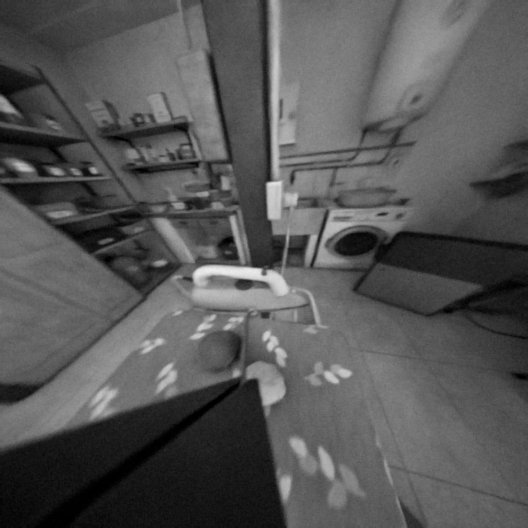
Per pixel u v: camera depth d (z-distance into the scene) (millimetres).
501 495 500
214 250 1945
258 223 323
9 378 745
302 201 1561
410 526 463
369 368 841
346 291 1381
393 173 1336
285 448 159
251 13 145
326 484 139
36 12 871
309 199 1566
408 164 1281
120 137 1416
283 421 177
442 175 1296
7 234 712
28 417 764
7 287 723
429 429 634
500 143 1103
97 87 1257
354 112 1114
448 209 1482
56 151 1138
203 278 316
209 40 161
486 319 1044
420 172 1306
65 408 784
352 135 1207
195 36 986
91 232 1207
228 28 153
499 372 783
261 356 242
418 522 467
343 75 1000
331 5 833
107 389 218
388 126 937
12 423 748
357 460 149
